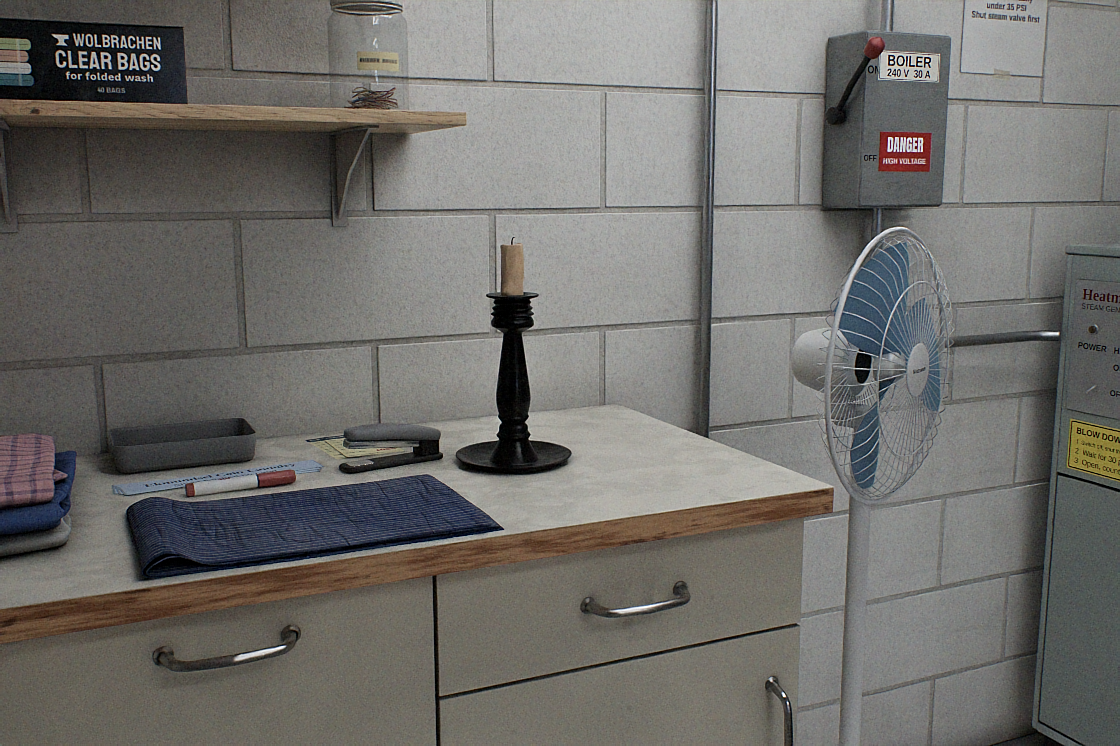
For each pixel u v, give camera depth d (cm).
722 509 131.3
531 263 180.7
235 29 155.9
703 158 191.6
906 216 212.8
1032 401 235.1
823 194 202.3
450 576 121.4
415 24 166.6
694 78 188.4
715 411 200.7
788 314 204.8
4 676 103.4
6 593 102.6
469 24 170.2
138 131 152.6
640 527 126.7
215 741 113.0
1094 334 217.4
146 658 108.7
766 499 133.8
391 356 173.0
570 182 181.5
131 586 104.3
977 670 240.6
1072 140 228.4
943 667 235.9
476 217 175.5
